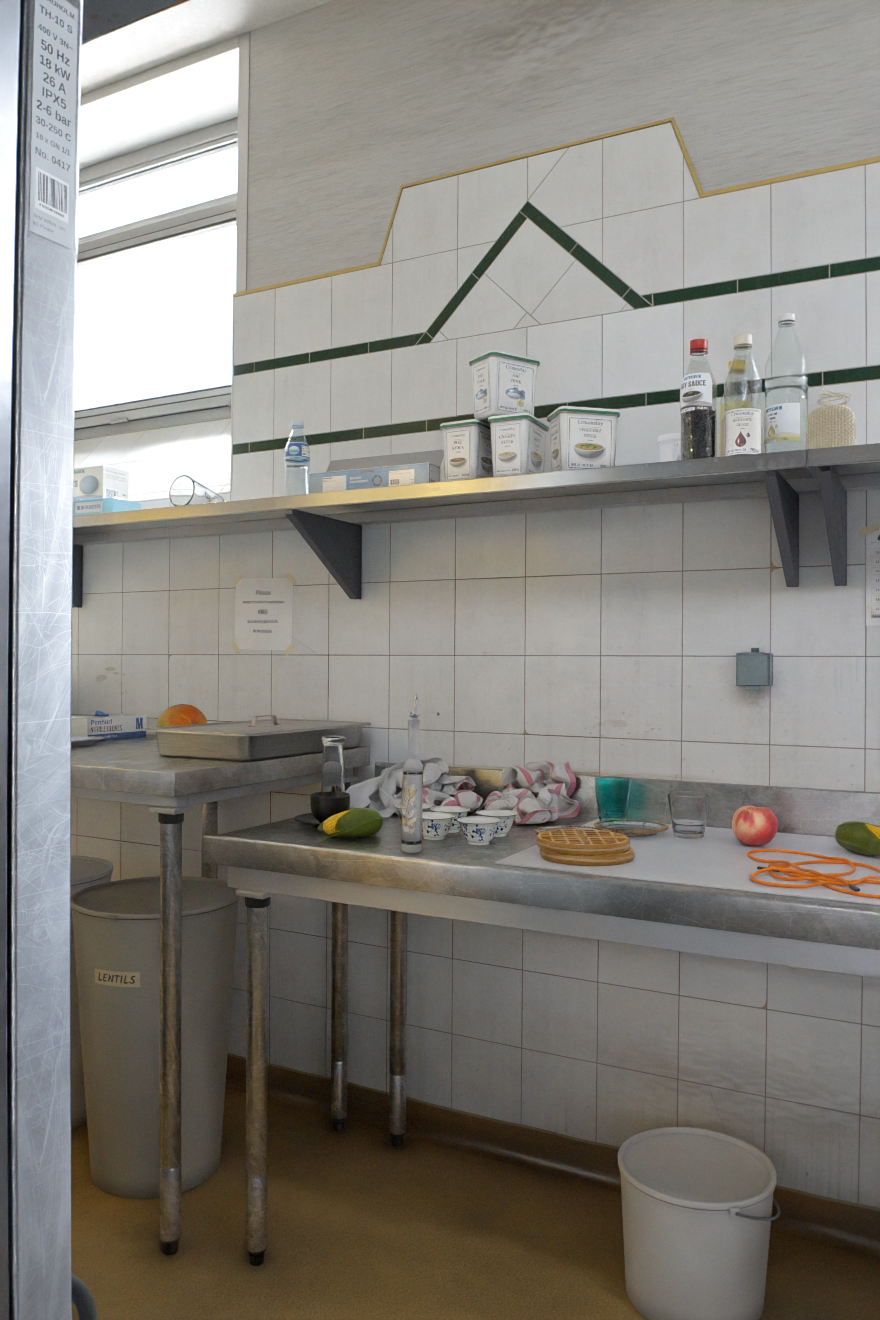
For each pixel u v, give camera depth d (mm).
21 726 633
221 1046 2389
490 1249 2093
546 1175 2404
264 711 2866
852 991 2115
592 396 2401
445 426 2258
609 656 2378
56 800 659
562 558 2436
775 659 2196
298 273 2829
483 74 2553
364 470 2377
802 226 2172
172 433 3393
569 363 2430
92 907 2319
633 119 2363
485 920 1779
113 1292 1930
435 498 2430
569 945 2421
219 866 2943
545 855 1813
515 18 2511
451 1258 2059
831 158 2150
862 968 1482
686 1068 2283
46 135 645
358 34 2738
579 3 2429
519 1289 1956
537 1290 1953
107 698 3165
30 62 633
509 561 2503
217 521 2850
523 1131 2470
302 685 2803
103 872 2669
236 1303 1903
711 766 2261
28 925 639
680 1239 1811
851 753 2120
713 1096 2253
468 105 2574
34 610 642
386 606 2674
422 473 2308
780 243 2194
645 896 1600
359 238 2731
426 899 1837
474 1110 2540
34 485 641
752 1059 2212
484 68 2552
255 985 2019
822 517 2151
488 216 2536
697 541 2279
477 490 2169
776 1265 2035
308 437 2799
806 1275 2000
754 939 1557
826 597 2146
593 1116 2389
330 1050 2751
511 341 2504
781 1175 2180
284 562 2835
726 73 2259
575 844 1768
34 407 641
